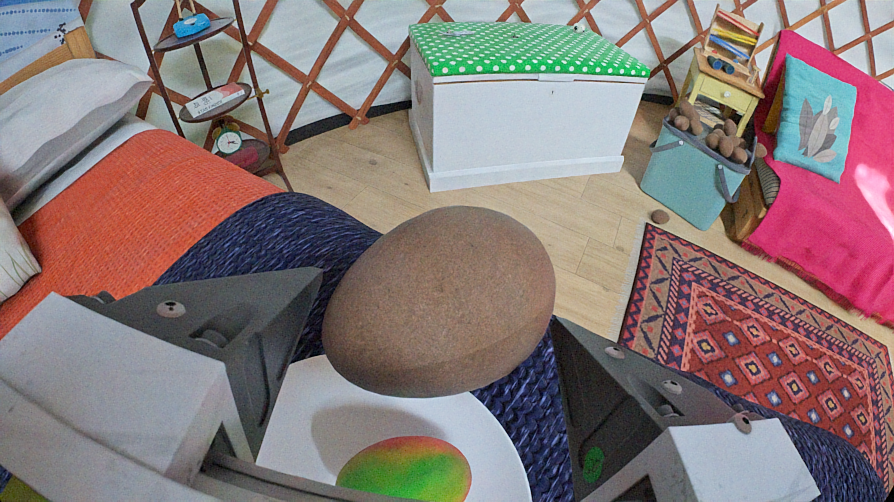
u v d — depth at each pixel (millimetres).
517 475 203
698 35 1657
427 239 97
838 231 865
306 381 252
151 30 896
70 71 475
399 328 88
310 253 372
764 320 989
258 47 1191
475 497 212
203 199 439
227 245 370
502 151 1342
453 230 98
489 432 227
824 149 938
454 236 96
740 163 1042
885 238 776
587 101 1240
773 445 52
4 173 362
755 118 1255
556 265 1168
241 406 57
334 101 1562
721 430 56
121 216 418
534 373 290
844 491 169
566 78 1136
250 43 1143
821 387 784
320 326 314
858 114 948
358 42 1457
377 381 92
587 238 1252
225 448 52
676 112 1174
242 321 68
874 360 804
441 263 92
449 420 244
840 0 1094
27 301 311
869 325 922
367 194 1383
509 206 1353
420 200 1364
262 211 410
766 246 1094
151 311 55
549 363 298
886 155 914
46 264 357
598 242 1240
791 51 1039
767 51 1601
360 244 393
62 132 456
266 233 386
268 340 69
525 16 1613
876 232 796
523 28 1366
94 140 566
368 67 1568
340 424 250
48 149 440
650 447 58
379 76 1631
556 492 221
